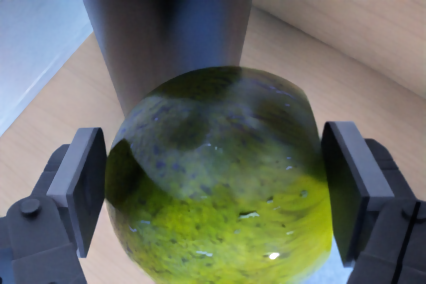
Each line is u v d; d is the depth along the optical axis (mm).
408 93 292
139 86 206
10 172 340
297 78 311
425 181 276
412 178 278
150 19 150
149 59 177
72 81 348
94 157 127
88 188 119
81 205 114
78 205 111
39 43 1060
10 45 982
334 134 110
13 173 339
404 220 80
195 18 150
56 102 347
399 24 251
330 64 309
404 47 263
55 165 125
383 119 291
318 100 304
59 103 346
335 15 281
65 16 1071
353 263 101
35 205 100
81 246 116
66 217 107
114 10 152
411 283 63
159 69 184
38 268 78
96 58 349
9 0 891
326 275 272
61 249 82
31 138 343
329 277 272
